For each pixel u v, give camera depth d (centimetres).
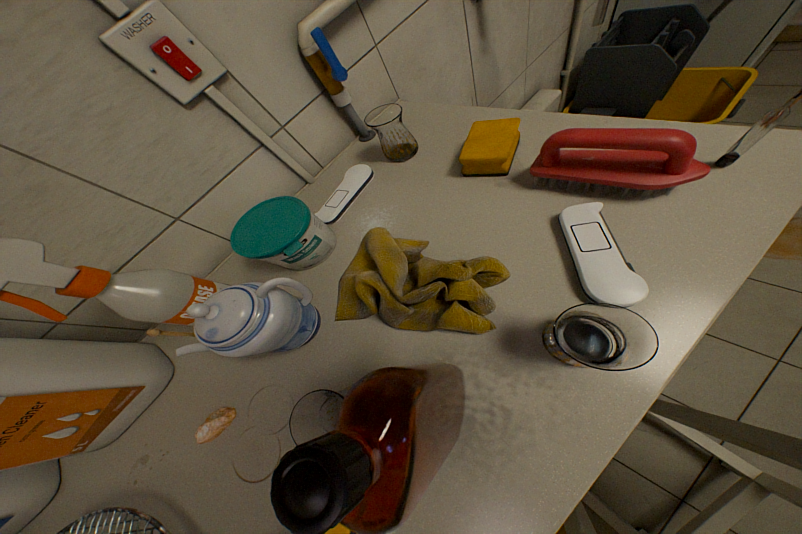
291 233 34.8
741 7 81.3
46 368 30.2
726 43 89.6
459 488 24.1
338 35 41.2
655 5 89.7
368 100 51.0
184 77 31.6
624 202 31.0
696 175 26.4
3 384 27.0
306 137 47.0
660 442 81.1
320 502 8.8
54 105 27.5
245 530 28.1
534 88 89.8
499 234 34.2
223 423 33.3
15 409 28.1
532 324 28.3
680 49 83.6
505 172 37.3
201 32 31.4
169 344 44.6
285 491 9.3
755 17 81.7
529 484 22.7
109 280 28.0
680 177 26.8
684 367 87.0
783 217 25.5
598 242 28.1
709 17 80.0
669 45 88.9
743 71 89.3
